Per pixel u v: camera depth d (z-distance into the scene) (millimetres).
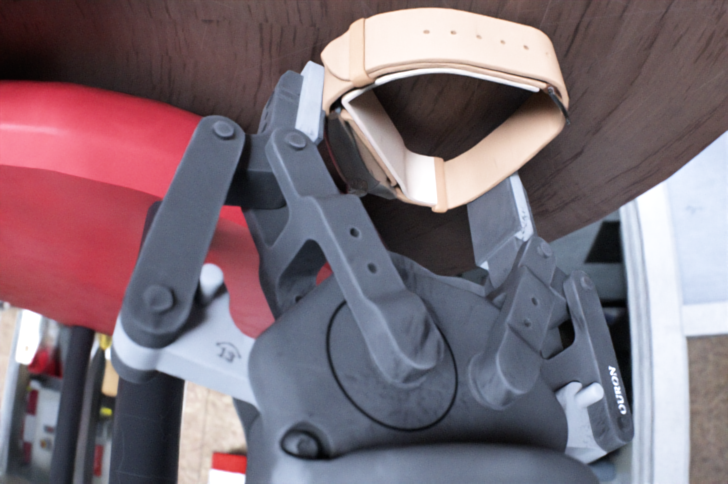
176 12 151
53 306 358
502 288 151
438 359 106
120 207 190
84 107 167
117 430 146
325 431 94
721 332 1294
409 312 110
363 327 110
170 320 90
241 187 132
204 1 147
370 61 135
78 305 343
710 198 1453
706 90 158
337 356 105
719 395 1323
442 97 184
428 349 106
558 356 160
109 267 257
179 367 99
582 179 224
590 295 165
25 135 159
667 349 1336
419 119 198
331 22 155
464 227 279
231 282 261
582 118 185
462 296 134
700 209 1454
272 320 322
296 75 160
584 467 86
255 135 136
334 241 114
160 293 91
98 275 272
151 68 177
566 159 212
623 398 144
